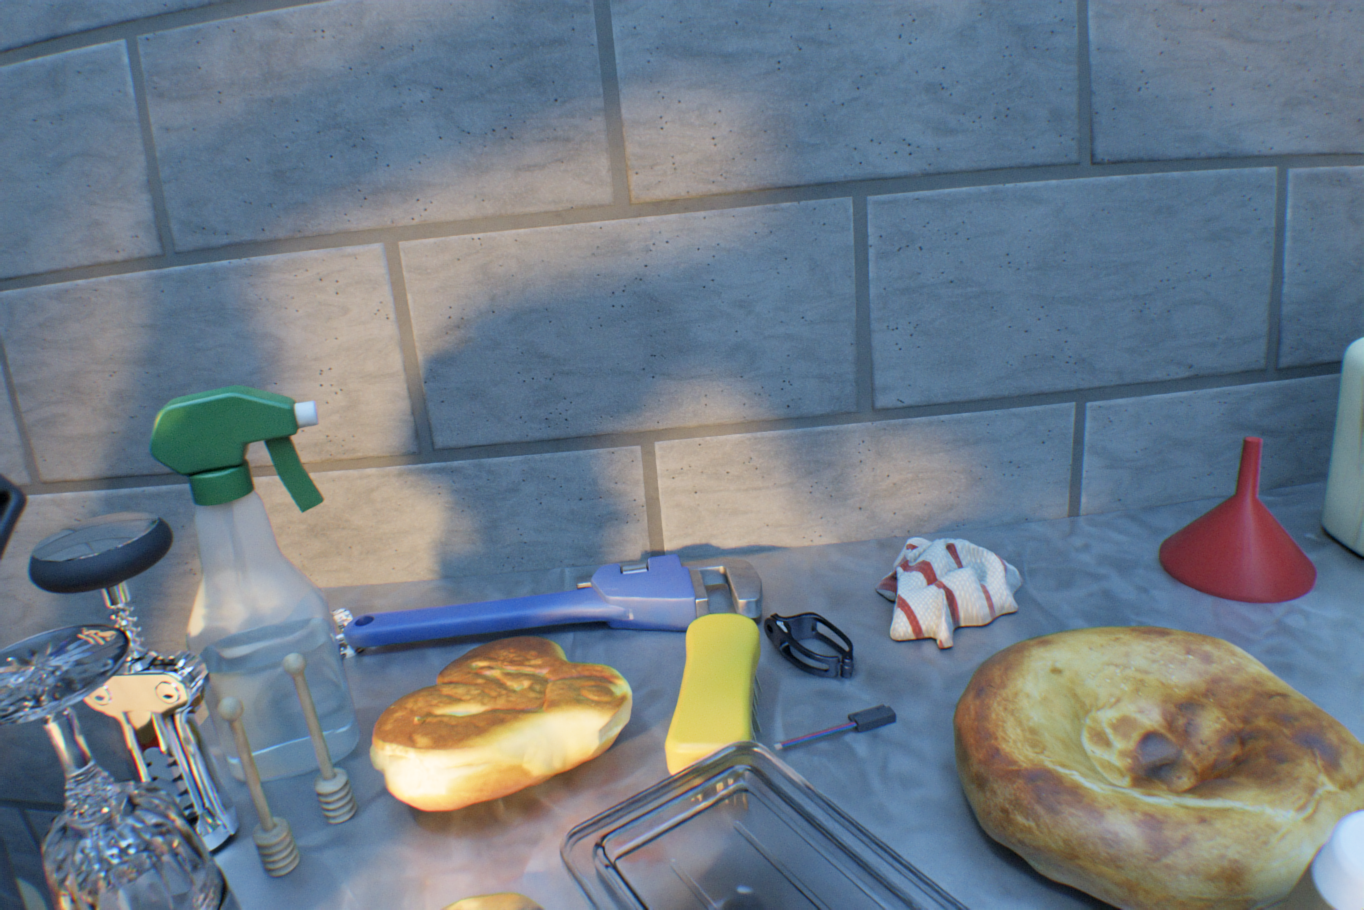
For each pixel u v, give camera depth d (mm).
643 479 689
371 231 634
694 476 687
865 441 681
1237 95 608
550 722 419
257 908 358
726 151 619
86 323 647
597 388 666
